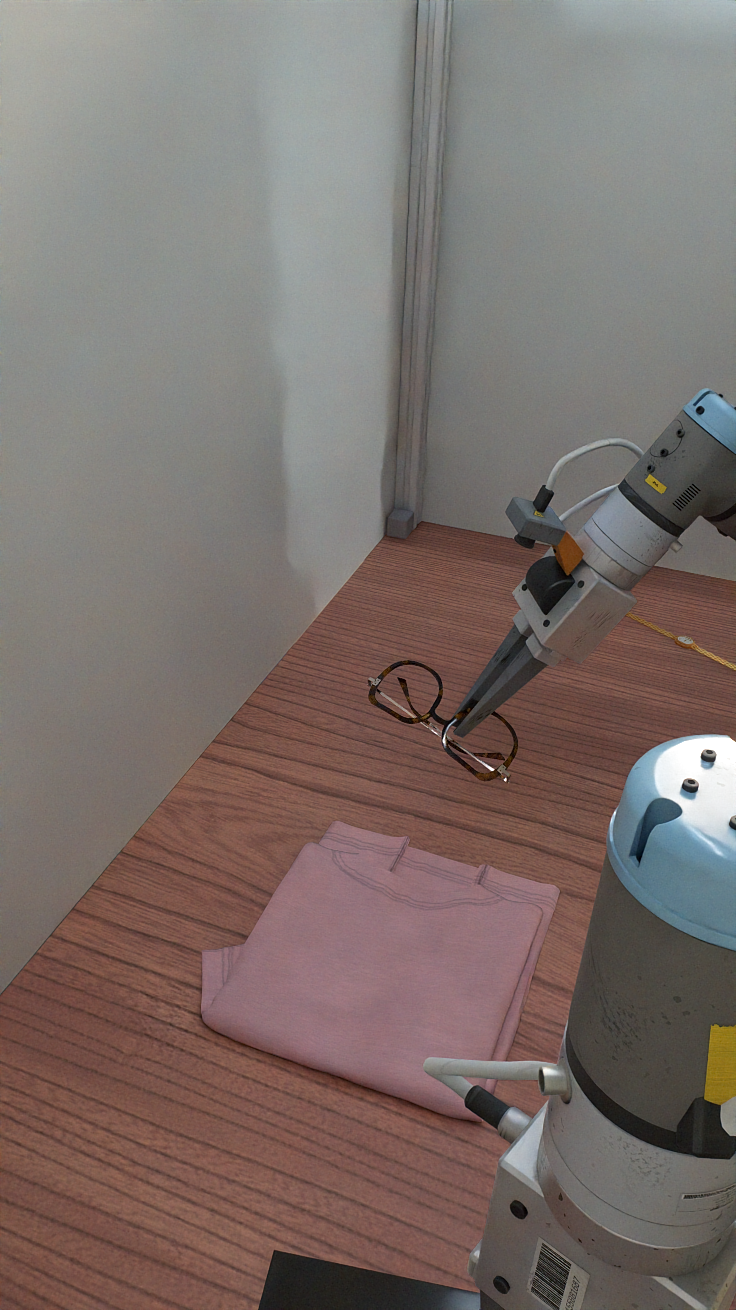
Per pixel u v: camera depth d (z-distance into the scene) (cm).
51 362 65.8
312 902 83.0
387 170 111.4
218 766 98.2
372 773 98.0
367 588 126.8
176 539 85.8
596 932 28.8
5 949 75.3
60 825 78.6
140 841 89.6
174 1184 64.8
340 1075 70.6
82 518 72.6
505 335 126.0
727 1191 29.9
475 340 127.6
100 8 62.8
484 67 112.6
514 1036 74.1
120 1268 60.5
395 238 118.1
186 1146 66.9
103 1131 67.5
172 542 85.3
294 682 109.9
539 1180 33.9
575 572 84.9
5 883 73.5
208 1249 61.6
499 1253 36.4
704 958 25.6
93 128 64.6
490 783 97.4
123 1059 71.9
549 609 85.6
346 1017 74.5
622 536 82.3
